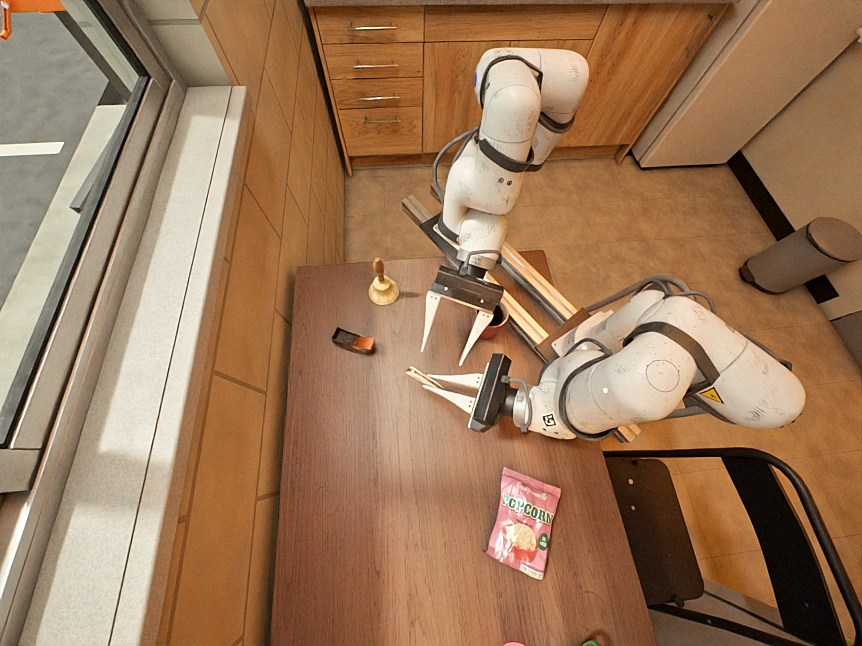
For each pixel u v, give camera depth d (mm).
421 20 1342
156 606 339
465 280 573
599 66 1584
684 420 1507
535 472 717
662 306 375
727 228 1982
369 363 803
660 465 1004
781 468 721
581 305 1731
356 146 1851
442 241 902
